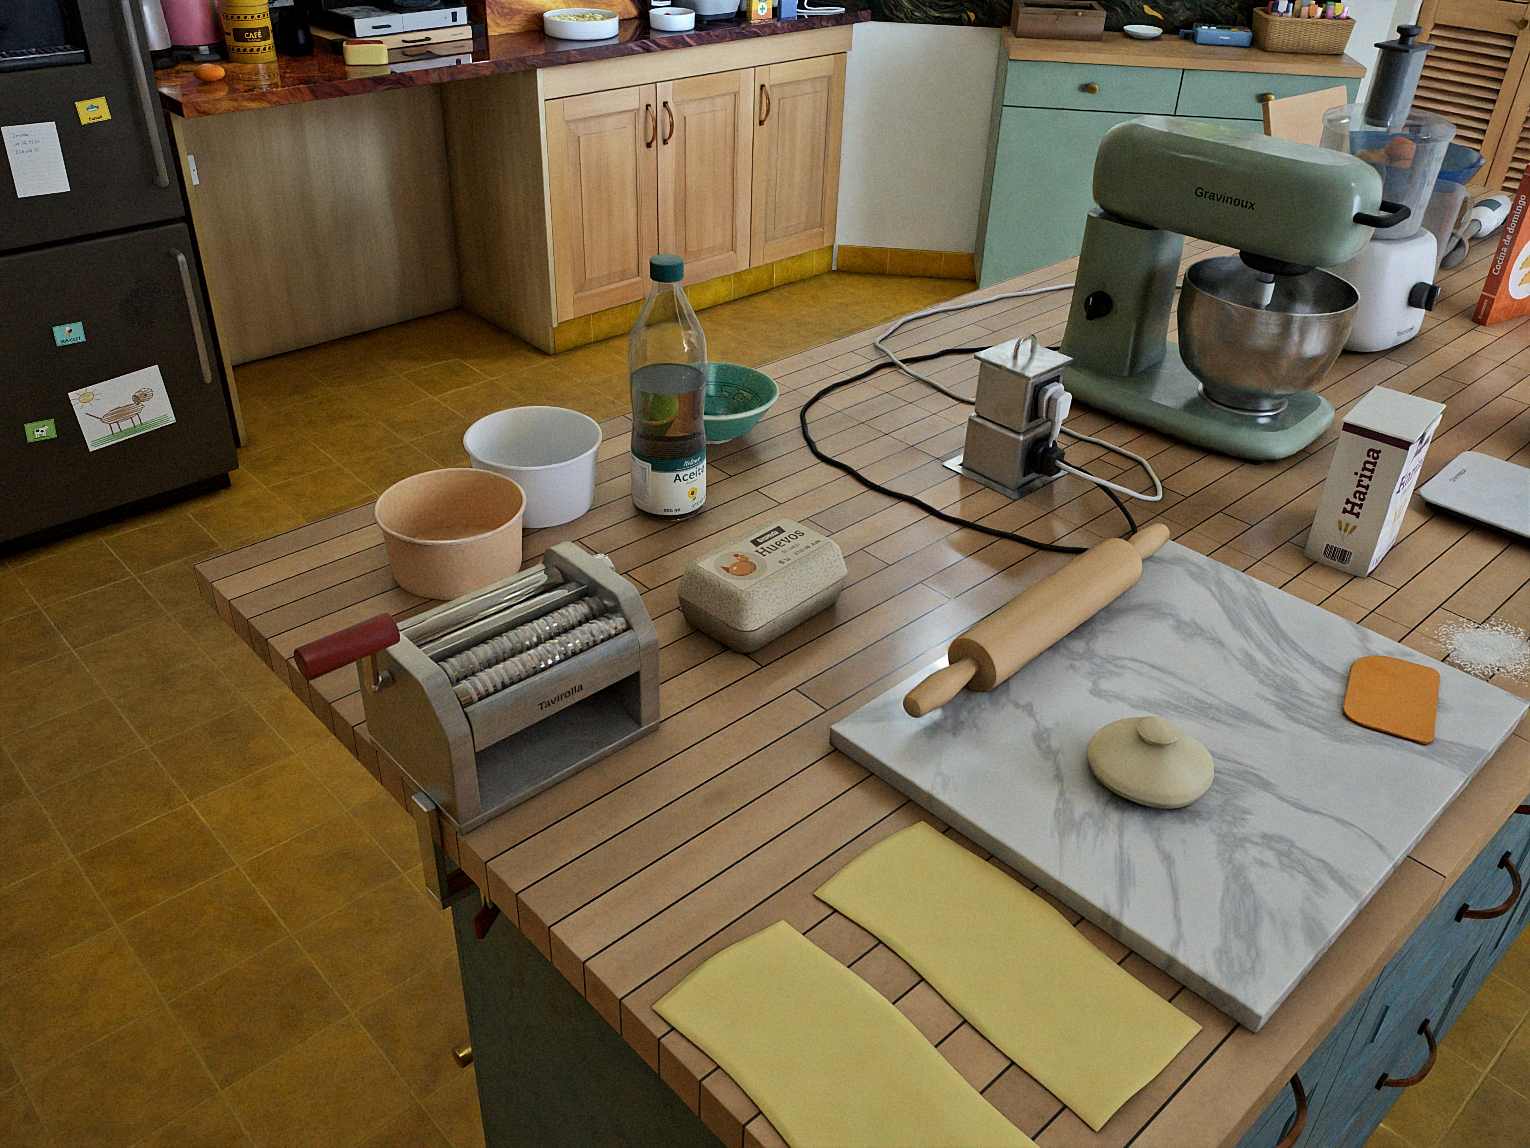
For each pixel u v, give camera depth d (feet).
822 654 3.946
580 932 2.993
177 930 6.656
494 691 3.164
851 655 3.946
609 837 3.256
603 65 11.949
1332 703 3.715
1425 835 3.358
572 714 3.534
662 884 3.127
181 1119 5.753
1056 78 12.806
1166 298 5.501
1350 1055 3.916
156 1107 5.799
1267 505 4.836
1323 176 4.658
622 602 3.408
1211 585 4.229
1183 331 5.172
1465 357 6.131
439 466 10.986
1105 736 3.390
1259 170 4.776
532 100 11.704
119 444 9.659
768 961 2.931
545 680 3.227
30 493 9.359
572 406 12.063
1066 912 3.093
